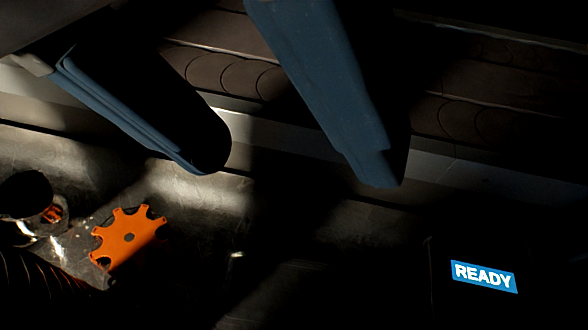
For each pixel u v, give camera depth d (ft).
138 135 0.396
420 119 1.645
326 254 1.729
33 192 1.609
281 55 0.201
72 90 0.341
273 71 1.759
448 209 1.928
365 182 0.321
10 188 1.490
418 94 1.758
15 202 1.557
